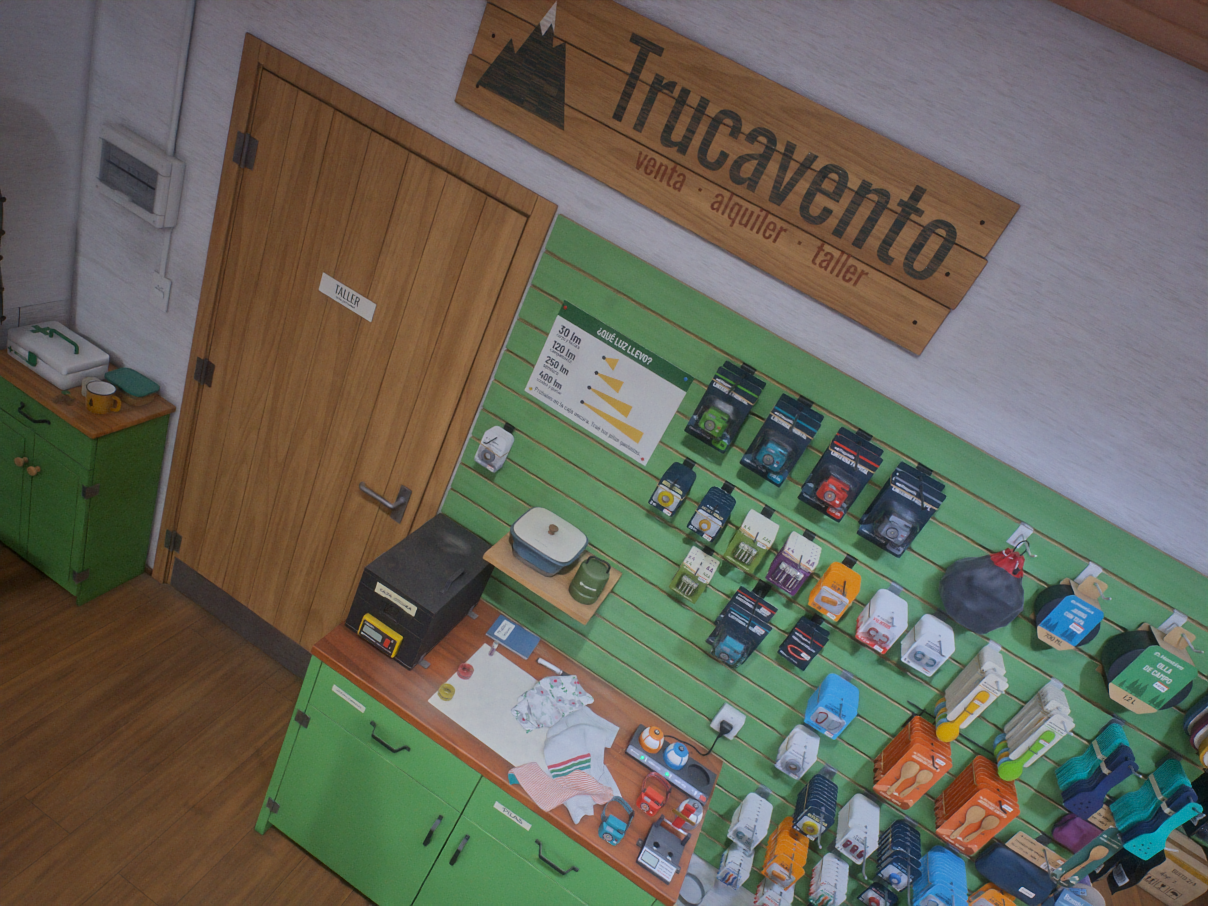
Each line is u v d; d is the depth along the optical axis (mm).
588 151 1871
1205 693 1769
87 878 2196
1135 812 1816
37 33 2193
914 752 1936
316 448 2558
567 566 2167
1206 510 1662
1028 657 1892
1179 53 1414
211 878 2324
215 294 2485
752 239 1799
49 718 2507
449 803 2086
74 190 2546
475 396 2243
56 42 2250
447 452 2349
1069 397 1687
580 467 2183
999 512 1805
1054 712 1789
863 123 1657
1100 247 1575
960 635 1937
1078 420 1696
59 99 2346
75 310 2766
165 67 2273
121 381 2629
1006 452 1772
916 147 1636
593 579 2018
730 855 2351
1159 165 1495
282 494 2690
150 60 2284
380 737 2101
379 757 2131
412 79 2002
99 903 2160
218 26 2161
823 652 2095
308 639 2897
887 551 1836
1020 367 1703
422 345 2266
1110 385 1651
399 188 2122
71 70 2330
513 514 2325
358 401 2426
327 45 2058
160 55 2265
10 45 2149
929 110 1605
